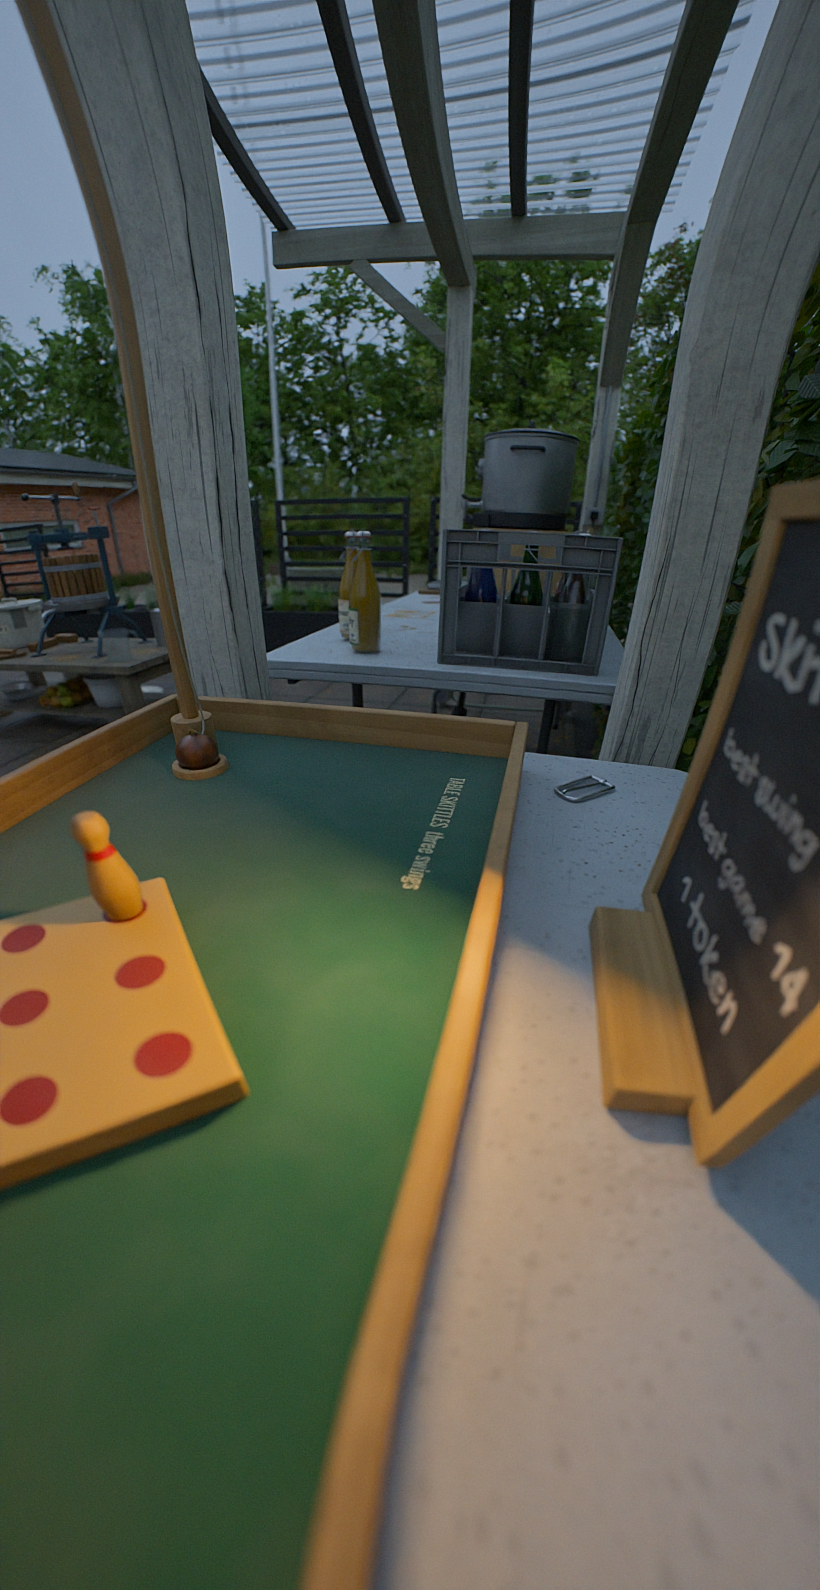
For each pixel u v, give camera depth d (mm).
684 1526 116
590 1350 141
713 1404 131
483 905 273
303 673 1013
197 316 507
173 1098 192
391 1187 181
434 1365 139
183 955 263
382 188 1519
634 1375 136
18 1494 111
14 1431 117
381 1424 96
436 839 404
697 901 262
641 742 704
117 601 2302
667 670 639
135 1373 125
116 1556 105
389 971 284
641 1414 129
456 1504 117
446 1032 203
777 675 204
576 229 1580
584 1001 285
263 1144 195
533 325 12311
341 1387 124
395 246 1716
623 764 580
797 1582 114
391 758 542
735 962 208
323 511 15135
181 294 495
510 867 401
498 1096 234
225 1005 260
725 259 390
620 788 525
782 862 185
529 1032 267
